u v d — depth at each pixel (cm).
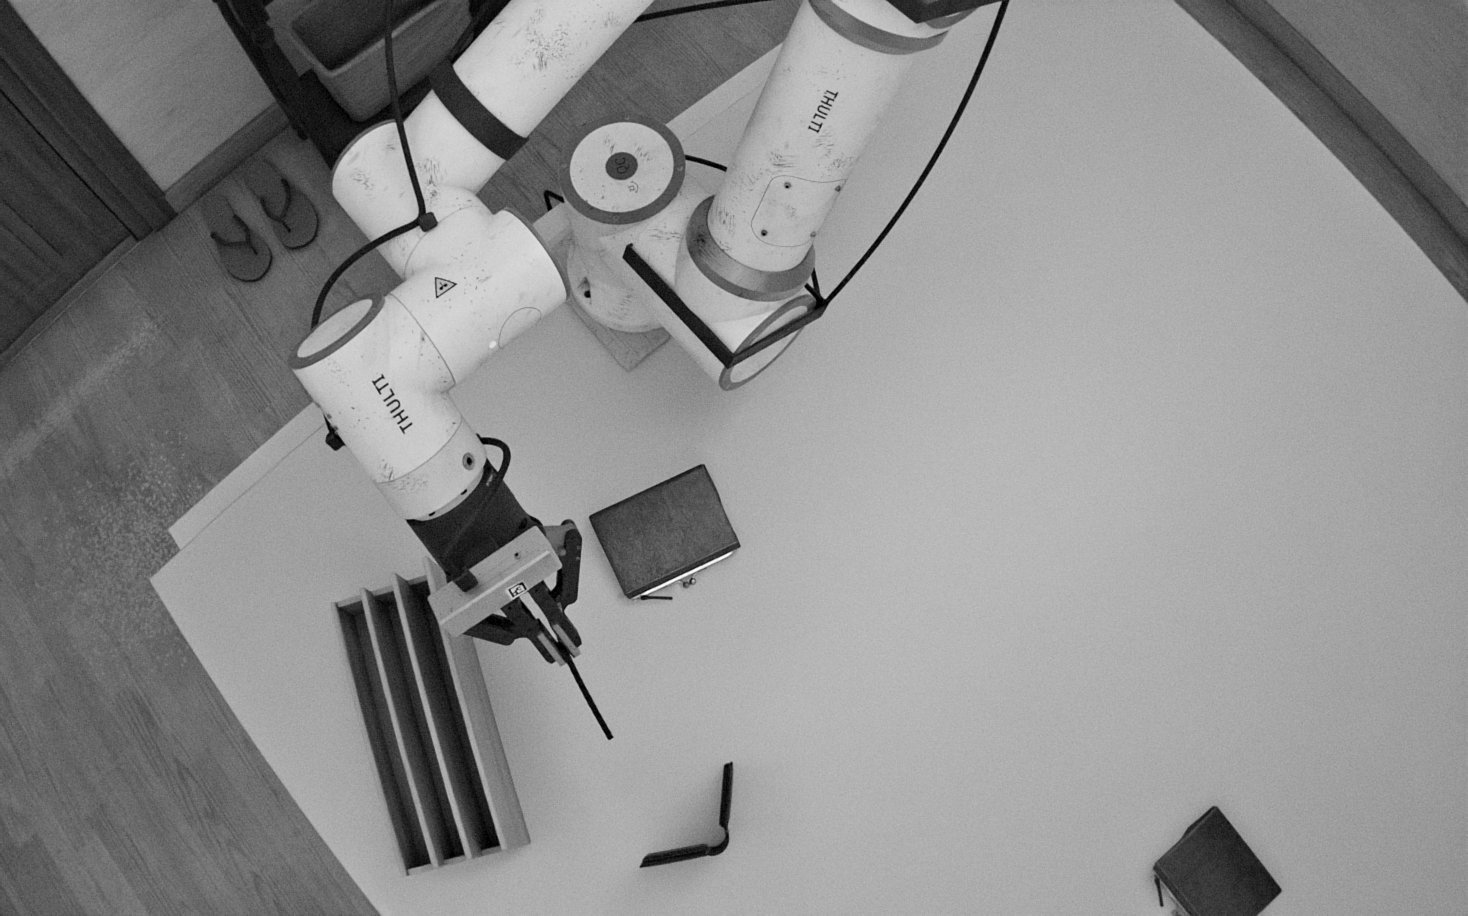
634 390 118.8
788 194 87.1
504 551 75.8
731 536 112.7
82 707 198.1
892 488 116.1
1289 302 122.3
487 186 228.0
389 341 72.4
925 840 106.6
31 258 200.8
